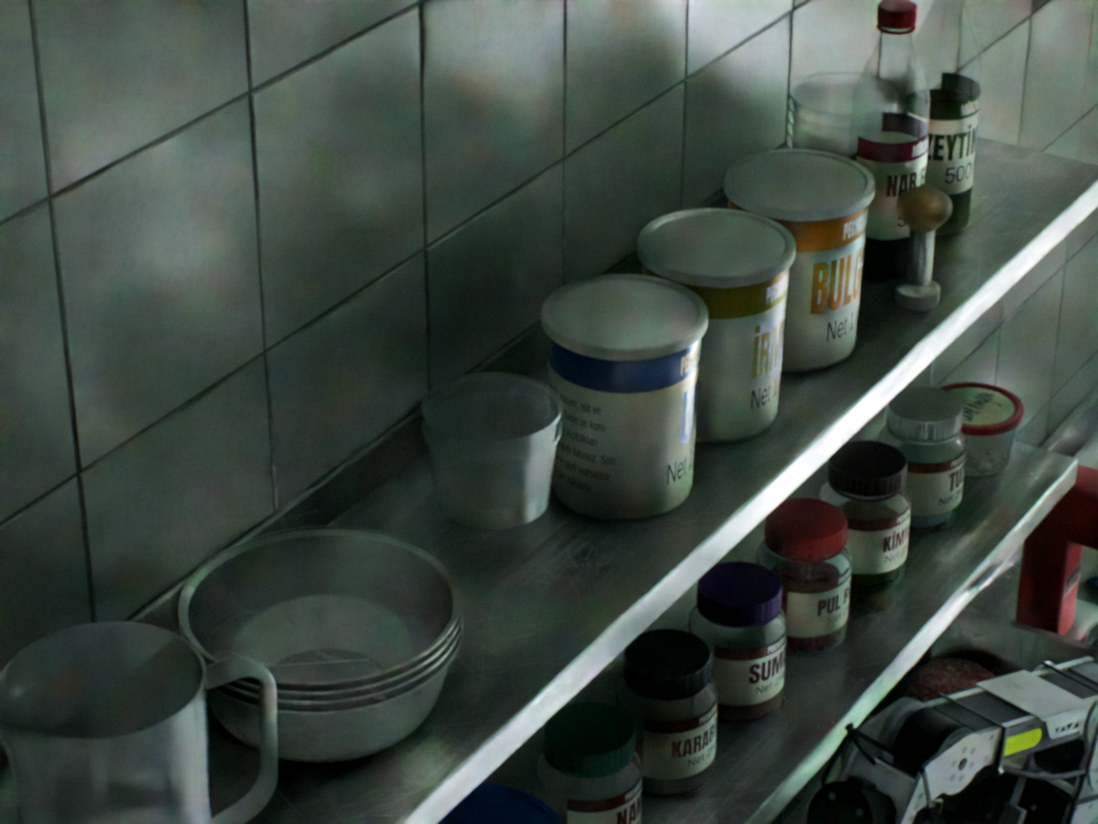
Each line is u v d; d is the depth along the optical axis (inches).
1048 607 120.69
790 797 89.91
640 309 78.03
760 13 95.07
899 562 98.90
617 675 94.49
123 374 68.86
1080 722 88.57
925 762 82.36
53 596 68.88
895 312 90.82
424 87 77.44
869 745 84.49
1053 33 121.59
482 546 77.82
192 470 72.67
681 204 93.94
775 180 85.97
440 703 71.00
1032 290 128.89
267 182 72.00
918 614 97.88
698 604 90.83
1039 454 108.03
